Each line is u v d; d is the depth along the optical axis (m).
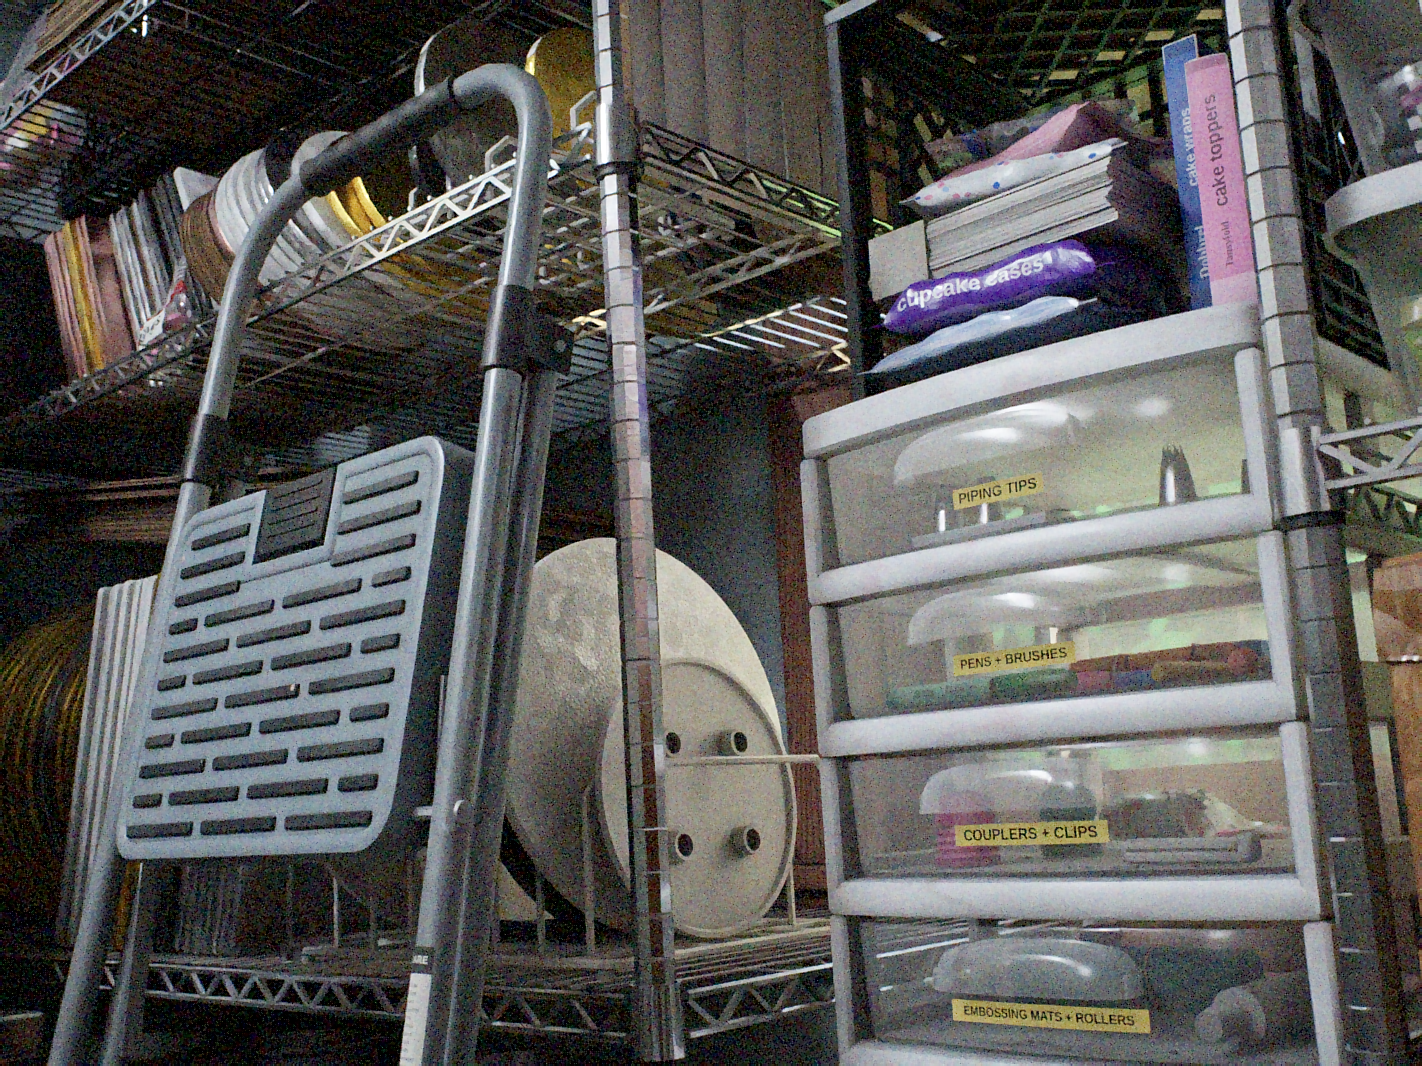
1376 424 0.697
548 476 1.842
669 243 1.213
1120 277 0.964
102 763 1.424
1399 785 0.871
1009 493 0.875
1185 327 0.816
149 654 1.142
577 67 1.168
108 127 1.926
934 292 1.004
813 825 1.486
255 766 0.972
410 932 1.123
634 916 0.891
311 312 1.330
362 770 0.887
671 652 1.162
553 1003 1.746
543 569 1.089
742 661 1.221
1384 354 0.948
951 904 0.874
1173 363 0.822
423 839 0.873
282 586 1.018
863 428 0.957
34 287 1.865
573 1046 1.716
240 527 1.080
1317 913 0.744
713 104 1.114
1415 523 0.881
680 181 1.098
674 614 1.178
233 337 1.227
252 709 0.997
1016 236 0.989
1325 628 0.706
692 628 1.189
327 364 1.481
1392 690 0.681
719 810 1.088
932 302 1.003
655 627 0.921
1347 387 0.897
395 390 1.564
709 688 1.114
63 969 1.926
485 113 1.224
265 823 0.938
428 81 1.186
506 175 1.092
